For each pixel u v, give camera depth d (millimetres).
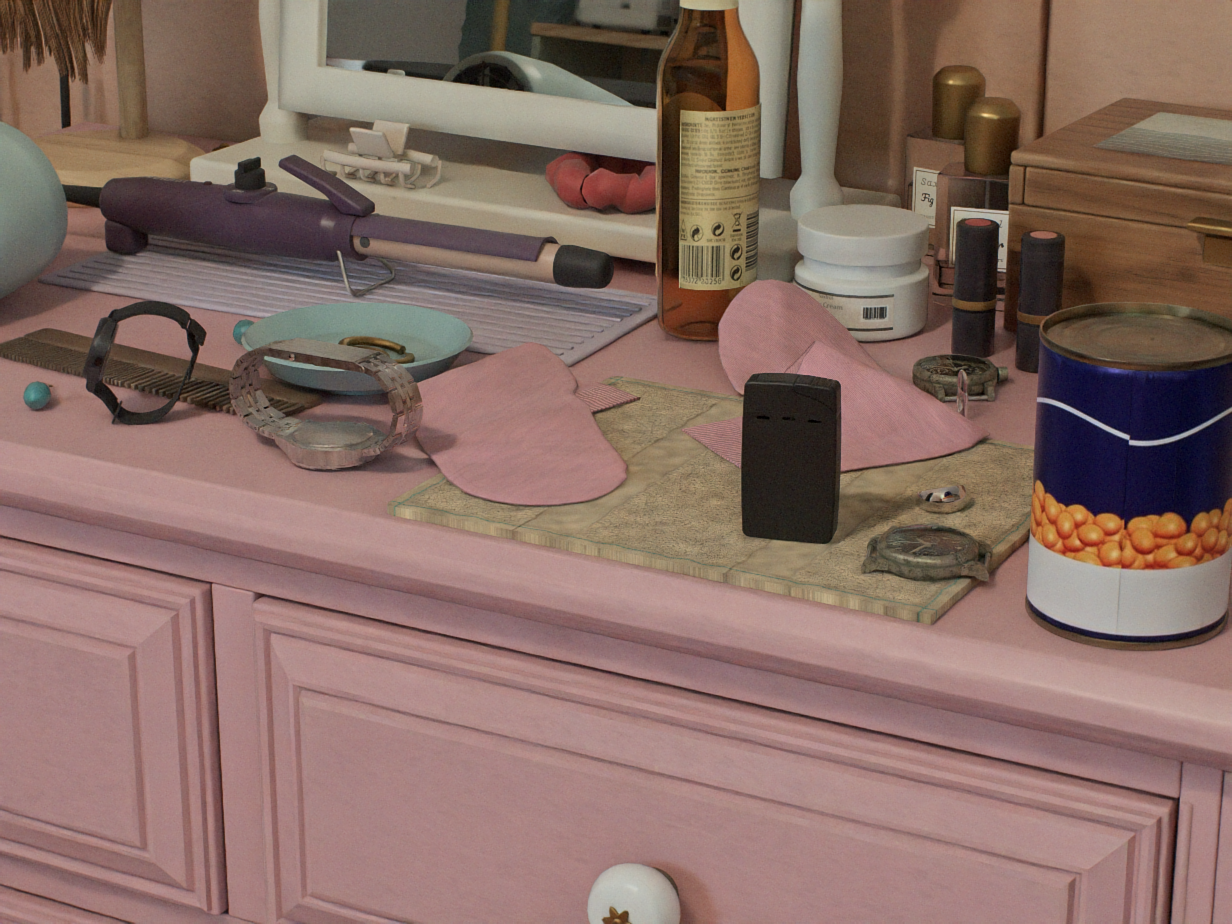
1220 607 1050
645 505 1168
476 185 1565
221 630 1243
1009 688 1036
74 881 1334
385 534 1162
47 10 1617
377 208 1565
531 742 1160
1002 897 1069
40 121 1886
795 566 1105
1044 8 1528
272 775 1244
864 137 1598
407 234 1434
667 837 1137
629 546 1125
